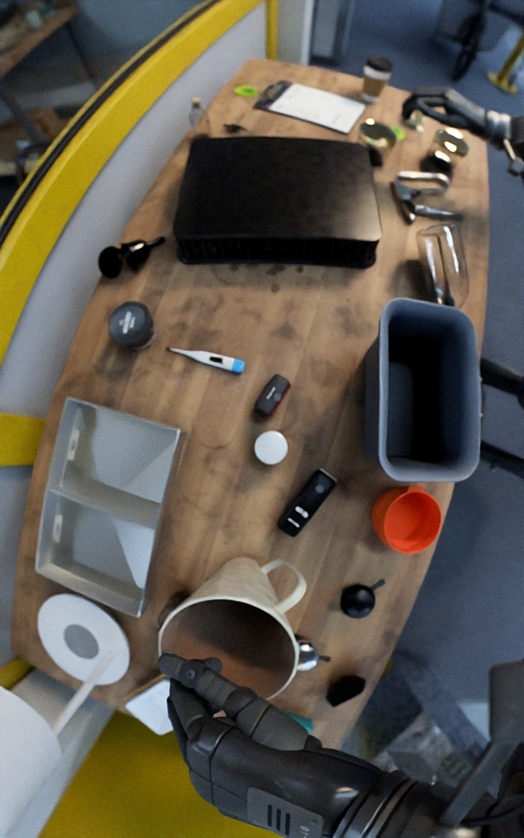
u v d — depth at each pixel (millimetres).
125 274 483
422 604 1195
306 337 474
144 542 440
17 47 527
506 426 1272
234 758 103
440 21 1232
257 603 255
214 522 448
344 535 448
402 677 956
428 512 431
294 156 438
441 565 1213
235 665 298
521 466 710
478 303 485
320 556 445
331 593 439
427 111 343
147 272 483
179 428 460
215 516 449
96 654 407
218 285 481
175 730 135
